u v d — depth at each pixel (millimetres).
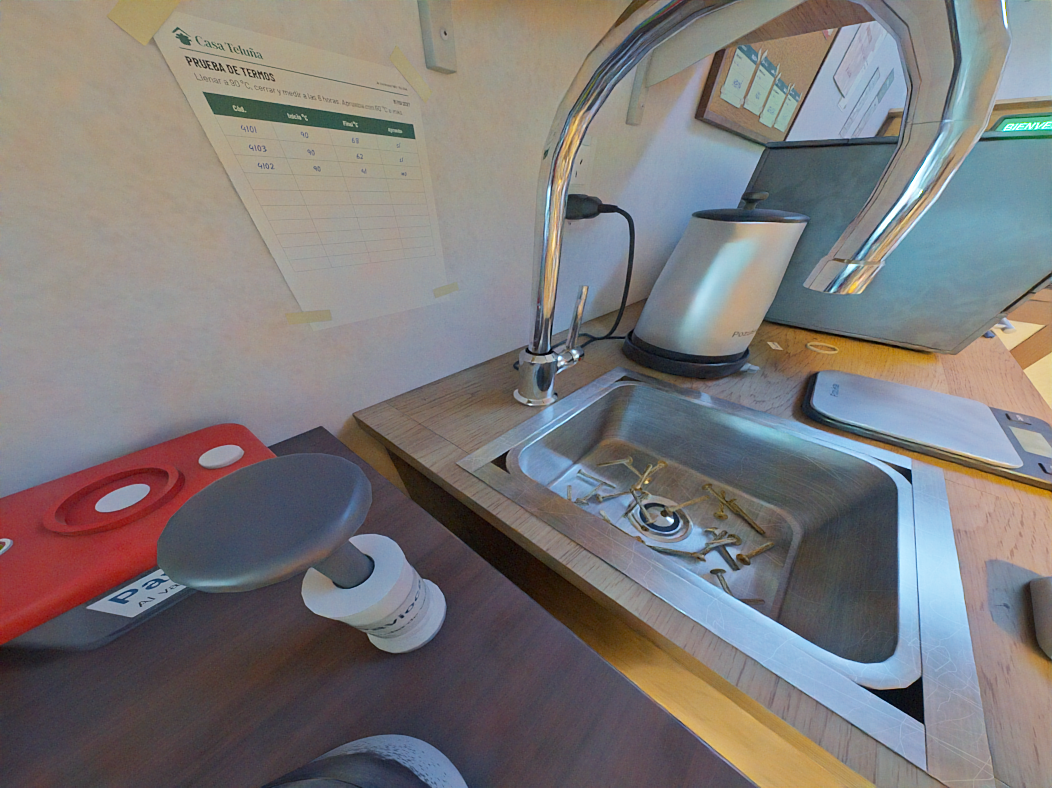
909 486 285
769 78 595
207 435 231
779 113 717
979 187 403
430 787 98
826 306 560
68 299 183
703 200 710
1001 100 1535
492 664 173
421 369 400
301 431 331
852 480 327
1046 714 160
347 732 150
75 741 146
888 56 1135
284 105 199
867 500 308
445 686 165
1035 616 194
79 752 143
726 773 142
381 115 235
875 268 155
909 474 308
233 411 276
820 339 578
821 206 495
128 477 197
